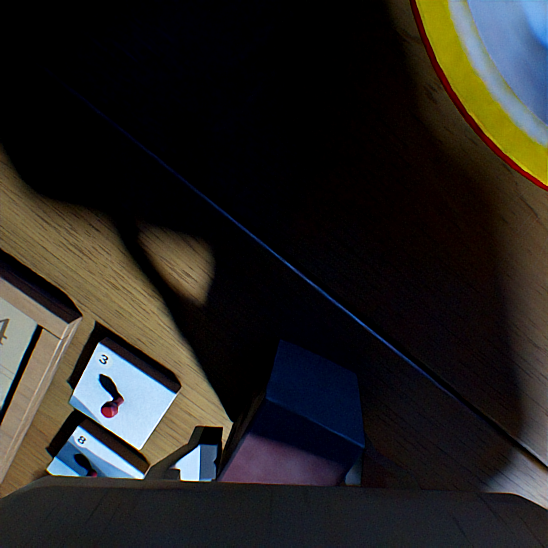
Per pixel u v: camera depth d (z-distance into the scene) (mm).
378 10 127
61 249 182
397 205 147
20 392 204
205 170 156
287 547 89
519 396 164
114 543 88
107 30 145
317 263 161
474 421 172
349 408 144
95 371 193
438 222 146
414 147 139
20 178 173
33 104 160
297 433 130
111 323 192
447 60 89
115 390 195
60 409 219
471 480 183
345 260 158
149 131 155
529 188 137
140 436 202
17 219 181
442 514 103
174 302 181
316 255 160
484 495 112
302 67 137
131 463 213
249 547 89
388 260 155
